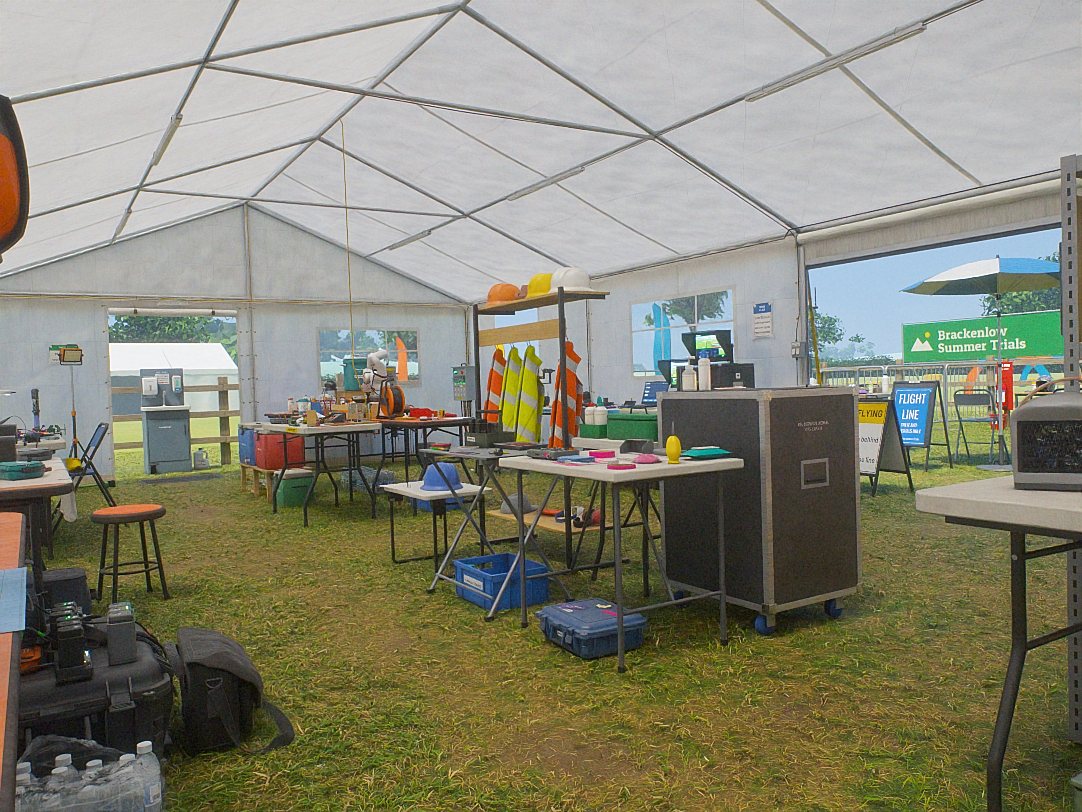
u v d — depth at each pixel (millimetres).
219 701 2271
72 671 2037
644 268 8345
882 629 3224
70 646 2039
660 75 5275
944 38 4255
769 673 2790
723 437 3287
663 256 8167
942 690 2589
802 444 3209
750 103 5288
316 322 10662
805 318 6666
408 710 2544
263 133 6836
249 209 10247
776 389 3229
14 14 3094
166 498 8054
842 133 5289
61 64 3790
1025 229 5183
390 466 10487
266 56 4819
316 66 5391
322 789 2082
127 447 10895
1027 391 13113
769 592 3116
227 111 5669
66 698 2043
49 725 2025
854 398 3368
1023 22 4003
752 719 2421
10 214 685
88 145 5210
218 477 9854
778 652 2998
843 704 2507
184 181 7618
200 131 5955
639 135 5808
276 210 10312
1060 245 2296
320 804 1978
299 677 2871
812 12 4340
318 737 2353
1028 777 2020
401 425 6613
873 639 3107
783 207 6503
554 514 4897
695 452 3051
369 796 2025
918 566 4240
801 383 6752
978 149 5046
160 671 2183
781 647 3052
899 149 5274
